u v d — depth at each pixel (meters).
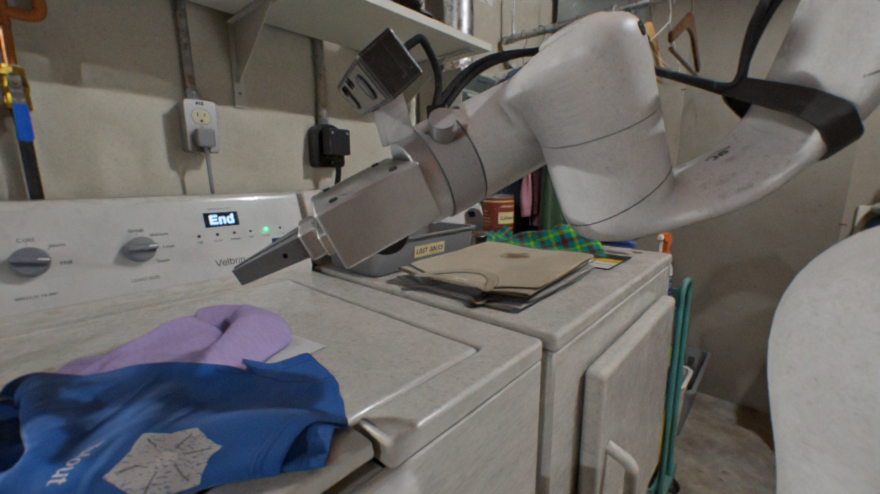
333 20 0.848
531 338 0.488
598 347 0.637
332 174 1.091
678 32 1.053
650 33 1.224
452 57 1.122
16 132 0.621
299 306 0.612
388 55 0.213
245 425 0.290
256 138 0.924
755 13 0.246
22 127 0.599
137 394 0.328
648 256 0.966
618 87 0.209
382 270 0.784
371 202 0.243
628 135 0.219
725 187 0.233
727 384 1.913
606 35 0.201
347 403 0.351
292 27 0.887
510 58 0.316
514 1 1.526
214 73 0.843
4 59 0.601
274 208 0.800
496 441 0.427
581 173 0.237
